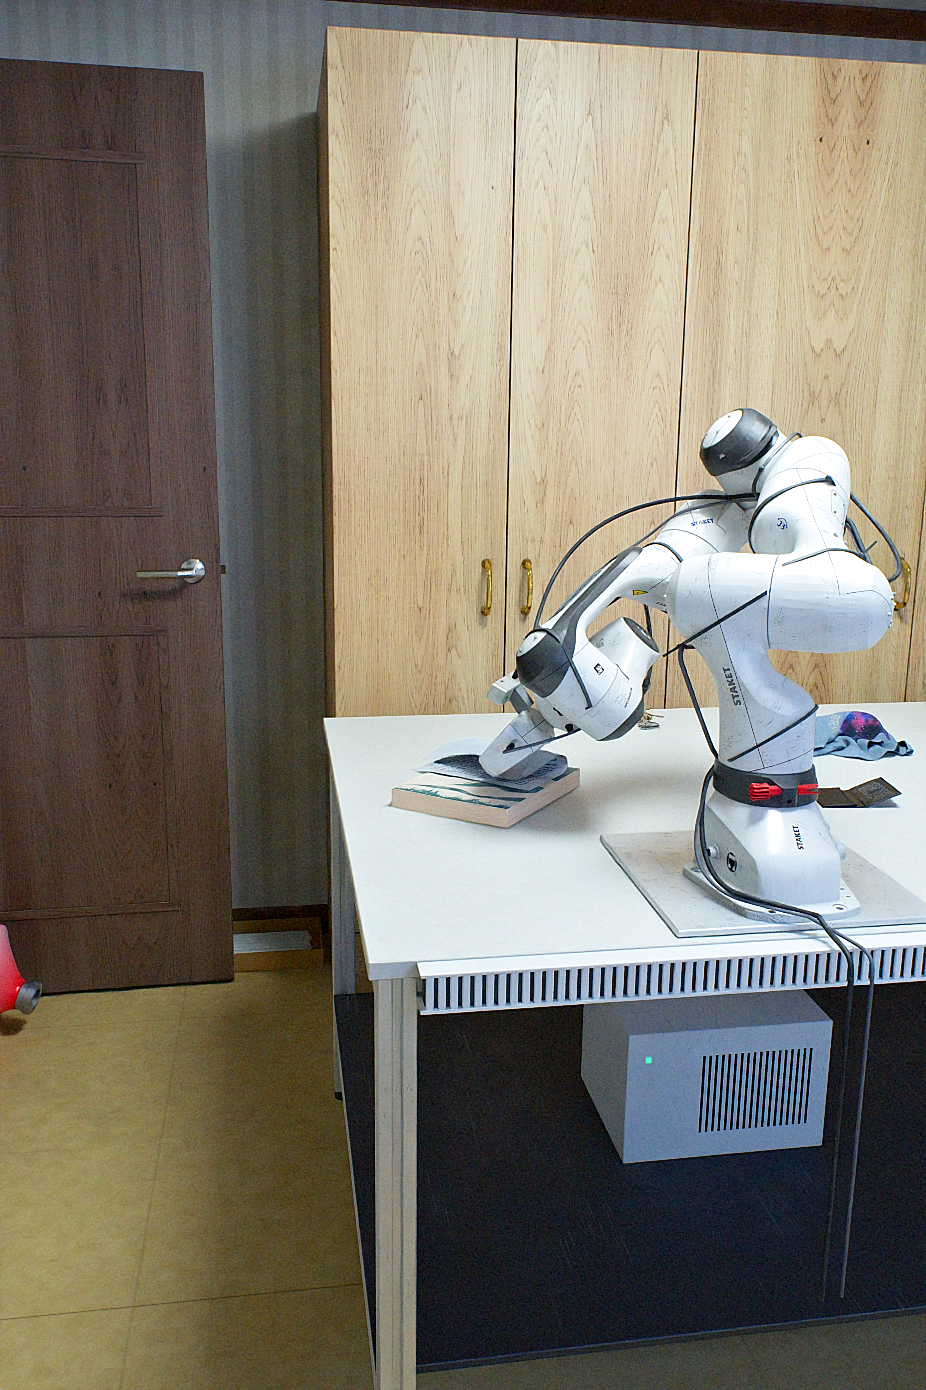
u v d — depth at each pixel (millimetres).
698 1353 1703
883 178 2314
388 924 1289
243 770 2983
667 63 2204
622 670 1534
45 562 2524
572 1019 2193
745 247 2302
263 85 2641
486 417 2297
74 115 2347
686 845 1521
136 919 2737
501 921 1300
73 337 2436
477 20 2680
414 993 1224
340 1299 1800
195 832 2718
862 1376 1665
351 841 1547
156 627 2595
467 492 2323
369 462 2281
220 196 2678
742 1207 1666
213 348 2748
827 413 2402
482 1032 2141
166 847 2712
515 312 2261
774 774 1351
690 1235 1606
